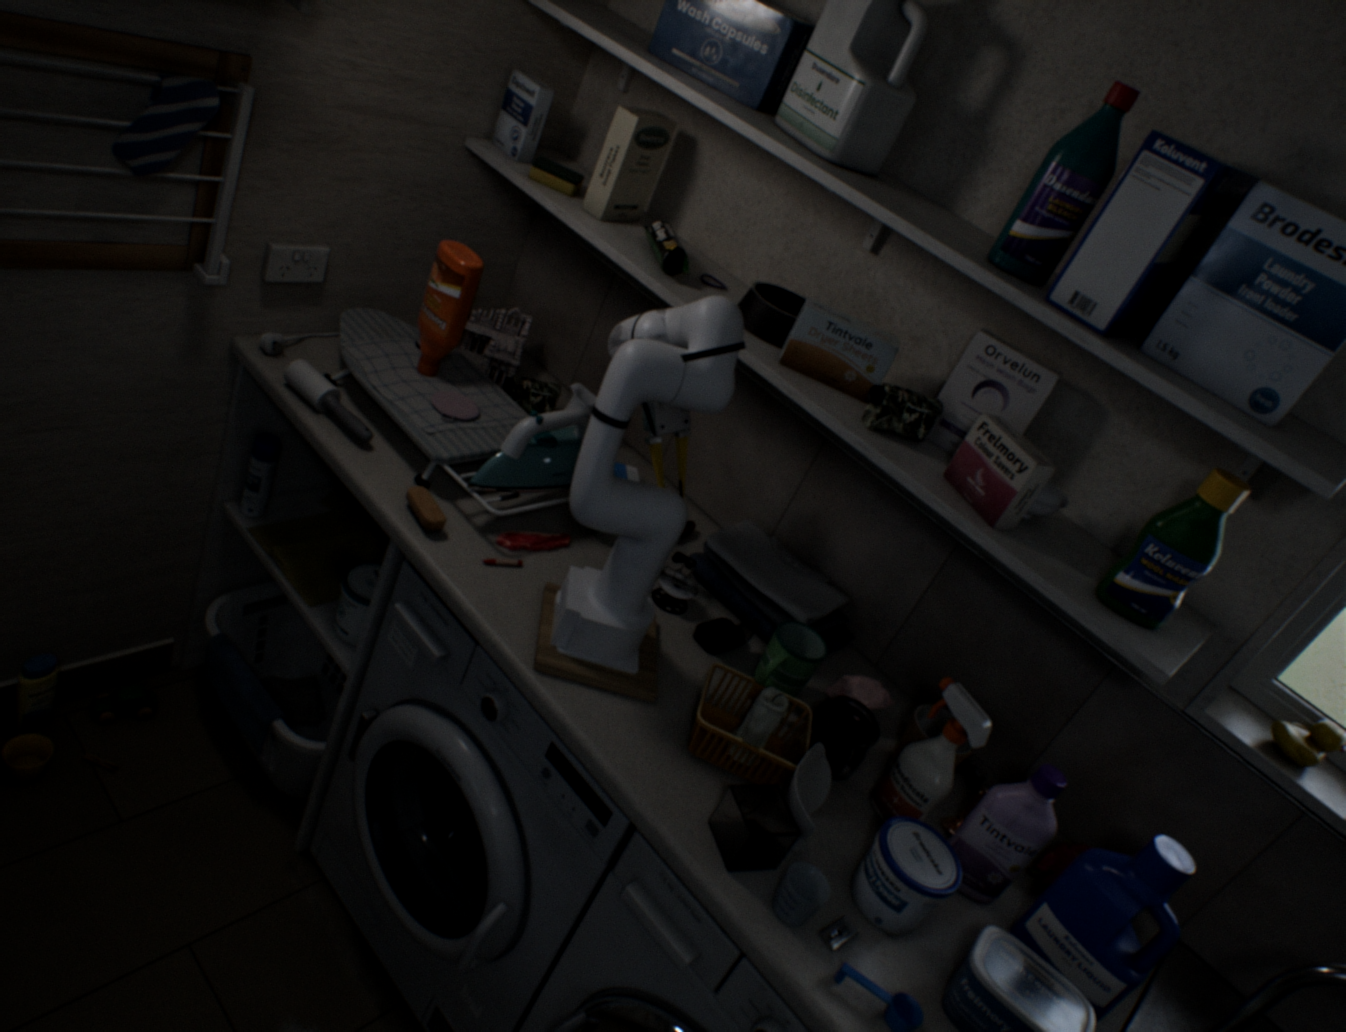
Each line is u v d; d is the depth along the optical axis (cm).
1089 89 144.2
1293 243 116.2
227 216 165.4
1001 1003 118.3
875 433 152.2
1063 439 153.8
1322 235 114.4
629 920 142.9
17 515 179.9
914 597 173.5
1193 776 147.7
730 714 152.6
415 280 210.0
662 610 169.6
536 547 168.8
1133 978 127.3
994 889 140.5
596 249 212.0
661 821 131.9
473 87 190.4
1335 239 113.7
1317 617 146.1
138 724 215.9
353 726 186.1
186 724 220.5
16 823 188.8
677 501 141.1
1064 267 128.5
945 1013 124.3
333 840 197.8
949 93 157.6
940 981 128.3
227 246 175.8
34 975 169.5
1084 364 150.2
